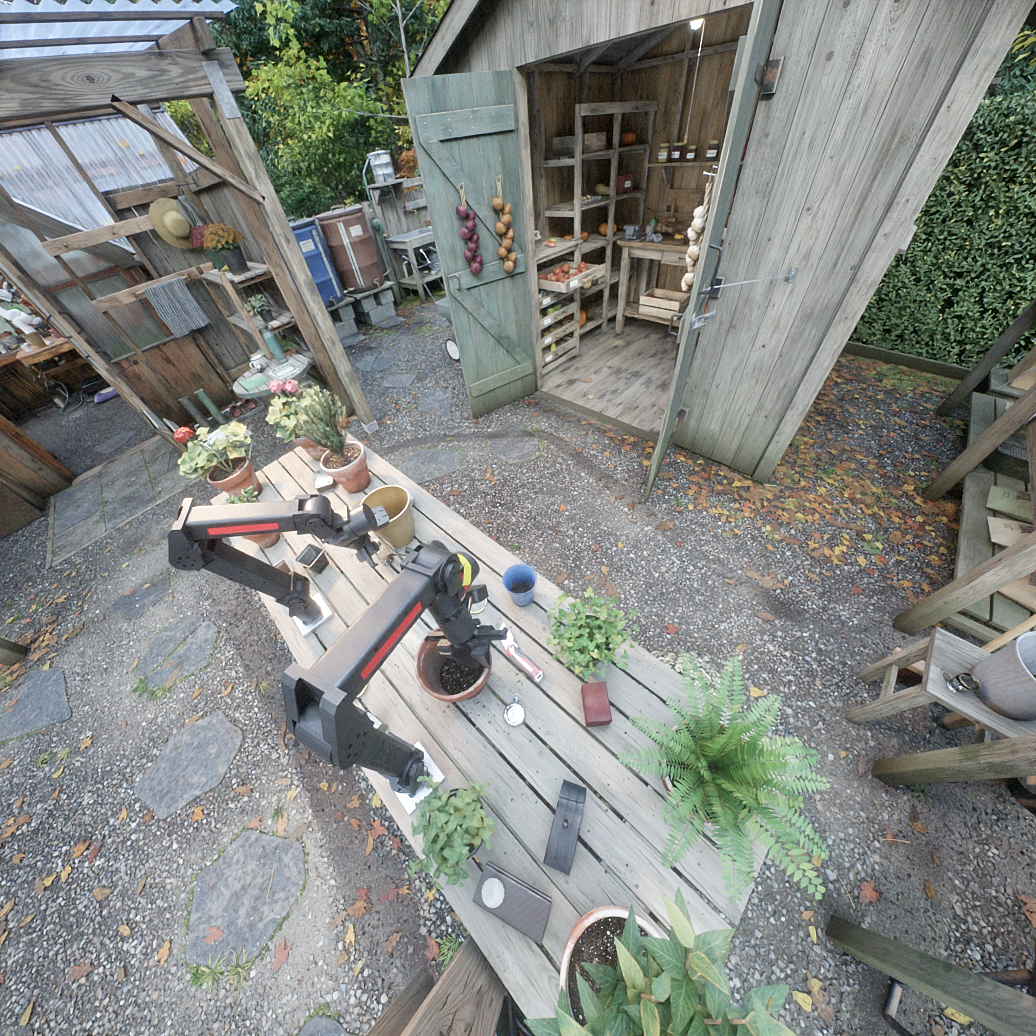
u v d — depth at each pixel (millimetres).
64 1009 957
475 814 520
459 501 2299
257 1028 914
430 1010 347
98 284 2621
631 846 573
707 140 2621
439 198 1803
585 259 3585
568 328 3132
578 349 3395
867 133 1055
